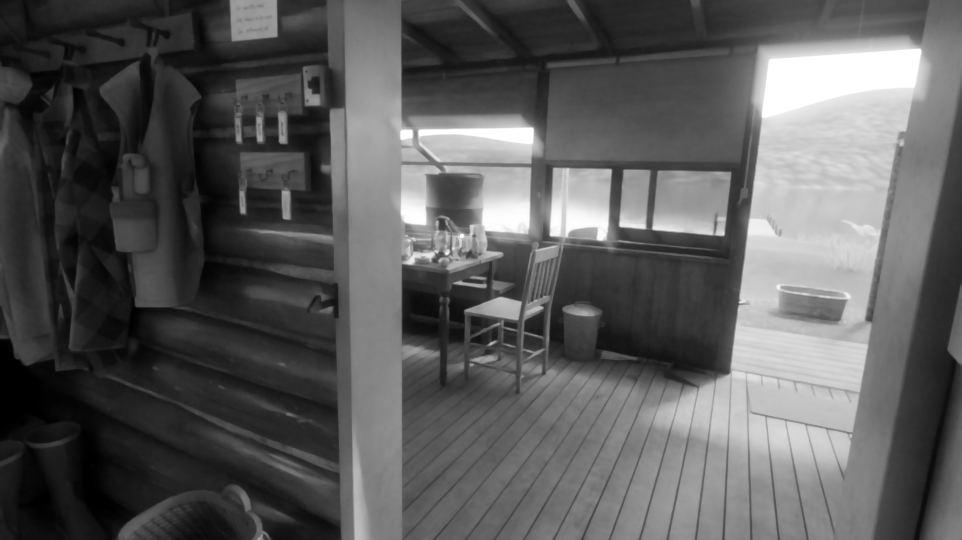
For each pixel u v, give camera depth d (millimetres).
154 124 1144
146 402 1584
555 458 2243
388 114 1107
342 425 1126
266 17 1048
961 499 521
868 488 706
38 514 1795
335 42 974
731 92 3016
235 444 1374
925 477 631
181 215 1237
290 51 1088
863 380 793
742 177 3075
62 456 1622
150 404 1572
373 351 1151
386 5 1062
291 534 1296
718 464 2233
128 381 1597
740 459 2278
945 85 603
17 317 1557
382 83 1078
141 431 1683
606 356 3484
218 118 1202
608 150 3408
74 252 1366
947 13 625
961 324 522
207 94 1181
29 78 1512
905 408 630
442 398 2806
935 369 610
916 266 626
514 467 2166
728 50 2951
